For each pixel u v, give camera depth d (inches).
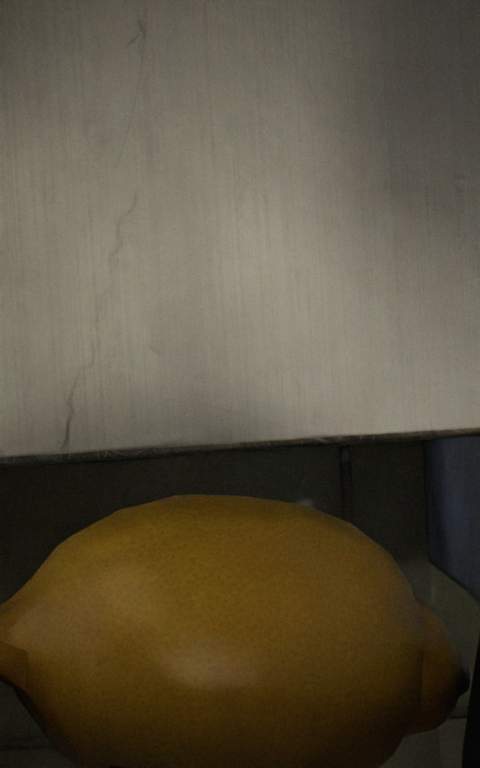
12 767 47.29
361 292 18.17
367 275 18.17
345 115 18.11
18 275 17.96
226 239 18.07
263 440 18.17
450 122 18.17
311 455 47.52
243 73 18.03
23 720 47.31
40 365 18.00
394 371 18.22
